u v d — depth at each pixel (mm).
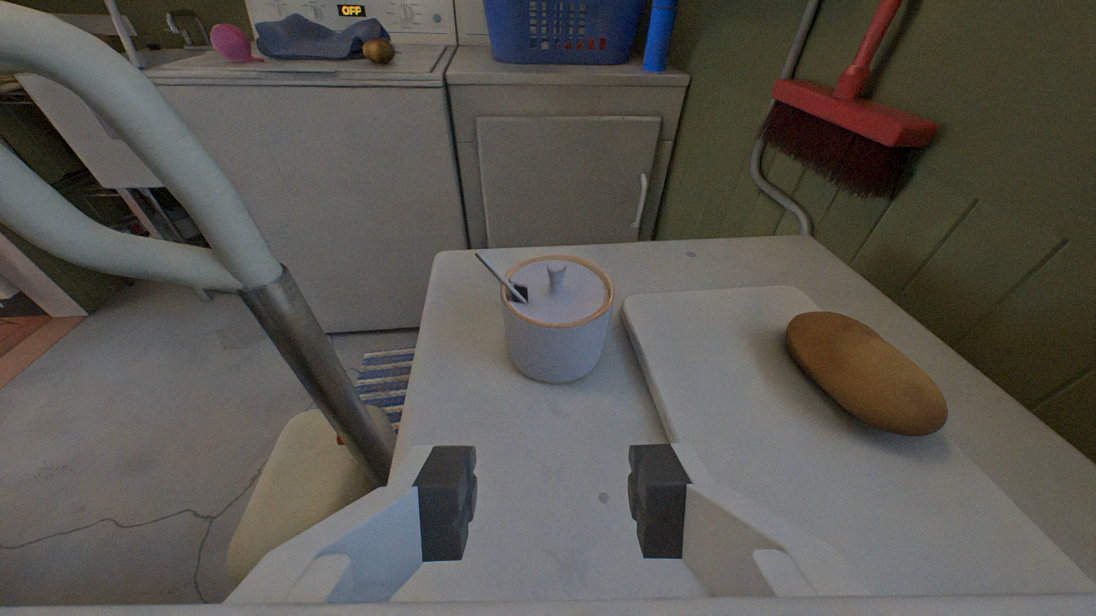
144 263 232
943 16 453
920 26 478
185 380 1289
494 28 1037
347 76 910
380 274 1296
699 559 74
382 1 1275
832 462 249
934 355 348
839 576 53
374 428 400
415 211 1164
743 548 65
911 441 262
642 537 79
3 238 1274
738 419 271
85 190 1527
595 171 1160
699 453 250
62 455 1079
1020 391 405
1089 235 350
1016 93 394
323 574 54
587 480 250
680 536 77
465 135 1068
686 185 1121
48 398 1218
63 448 1095
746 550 64
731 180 897
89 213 1536
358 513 66
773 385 296
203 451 1102
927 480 241
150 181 1232
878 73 535
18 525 942
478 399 295
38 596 838
